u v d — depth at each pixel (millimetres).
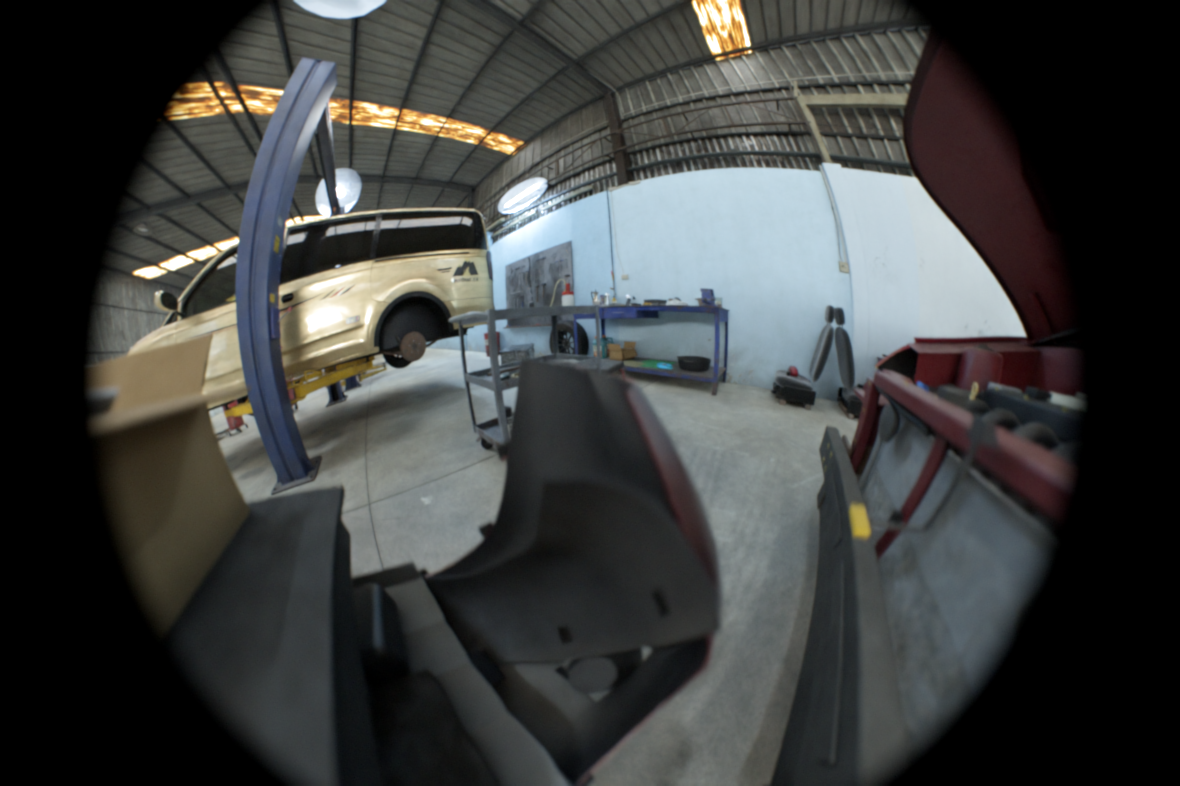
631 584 201
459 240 2969
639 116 2177
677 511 167
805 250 1523
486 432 1433
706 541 166
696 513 182
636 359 3257
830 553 184
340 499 182
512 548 355
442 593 263
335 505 164
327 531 116
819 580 195
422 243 2694
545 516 240
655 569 172
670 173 2443
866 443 305
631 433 302
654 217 2708
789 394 1731
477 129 2921
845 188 698
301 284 772
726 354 2599
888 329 910
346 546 162
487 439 1326
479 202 5954
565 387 369
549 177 3916
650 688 93
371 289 1432
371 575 203
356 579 174
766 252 1905
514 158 4448
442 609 244
